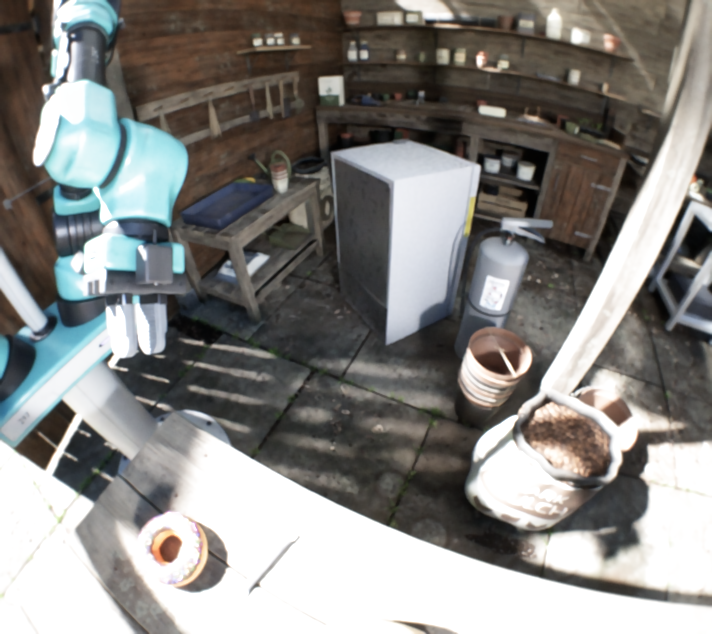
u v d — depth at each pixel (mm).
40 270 1102
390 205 1142
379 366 1567
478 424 1288
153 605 294
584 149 1695
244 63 1655
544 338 1637
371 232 1341
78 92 194
